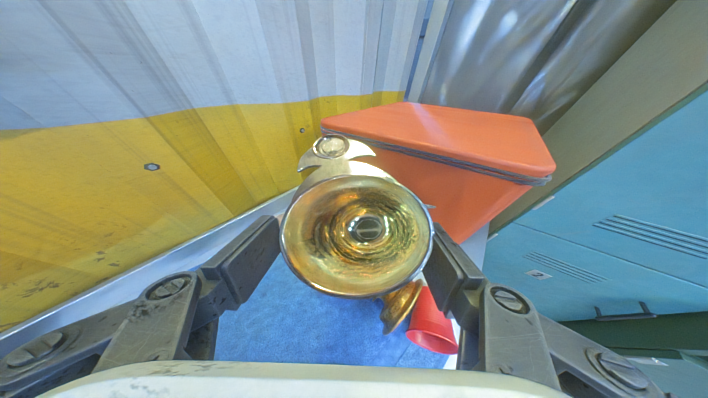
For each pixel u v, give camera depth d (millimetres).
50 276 248
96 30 176
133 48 203
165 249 351
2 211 198
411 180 268
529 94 635
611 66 504
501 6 540
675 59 279
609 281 416
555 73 576
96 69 180
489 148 215
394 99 730
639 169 278
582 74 539
